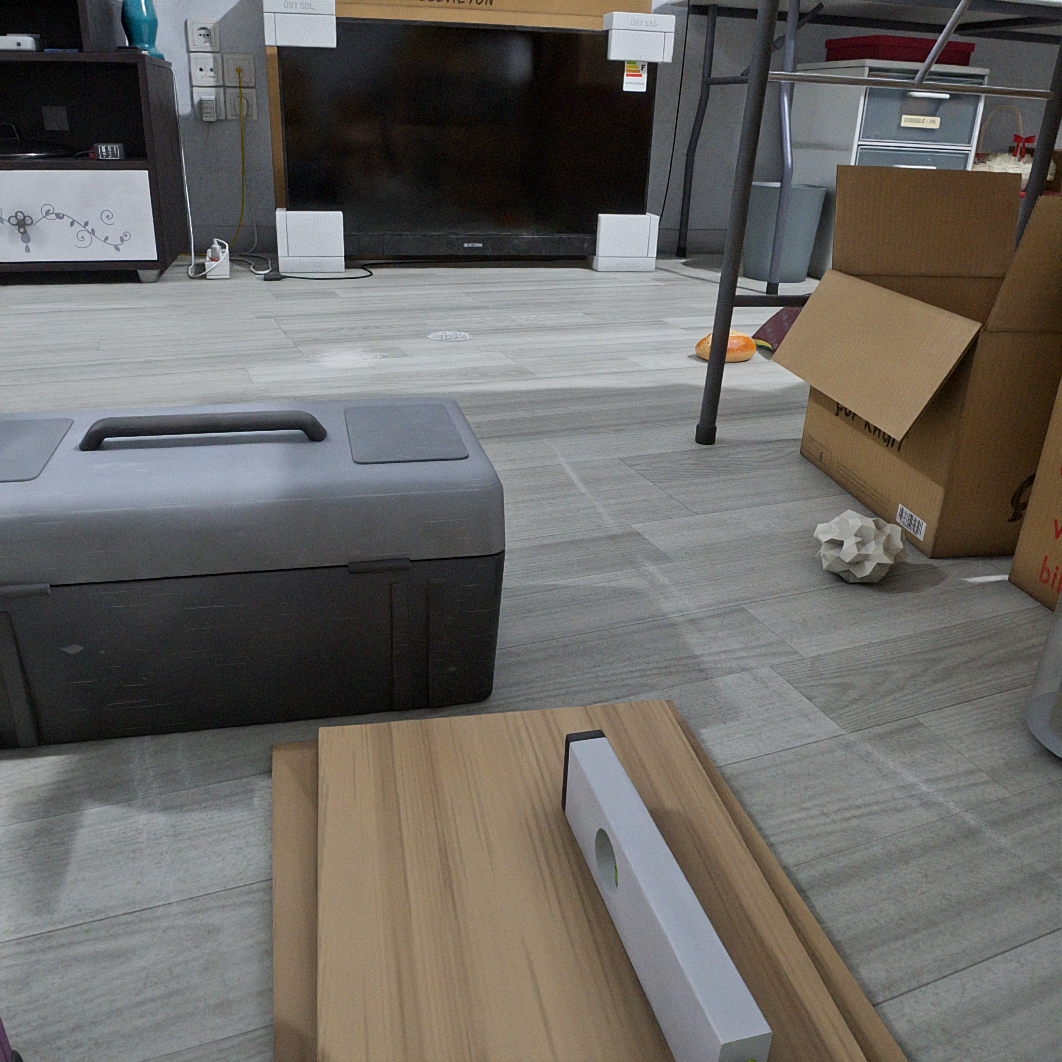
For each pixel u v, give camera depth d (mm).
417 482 612
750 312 2117
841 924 512
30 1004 447
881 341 977
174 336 1730
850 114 2399
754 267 2535
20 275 2288
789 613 835
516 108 2385
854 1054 403
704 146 2871
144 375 1481
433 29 2270
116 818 569
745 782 621
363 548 615
